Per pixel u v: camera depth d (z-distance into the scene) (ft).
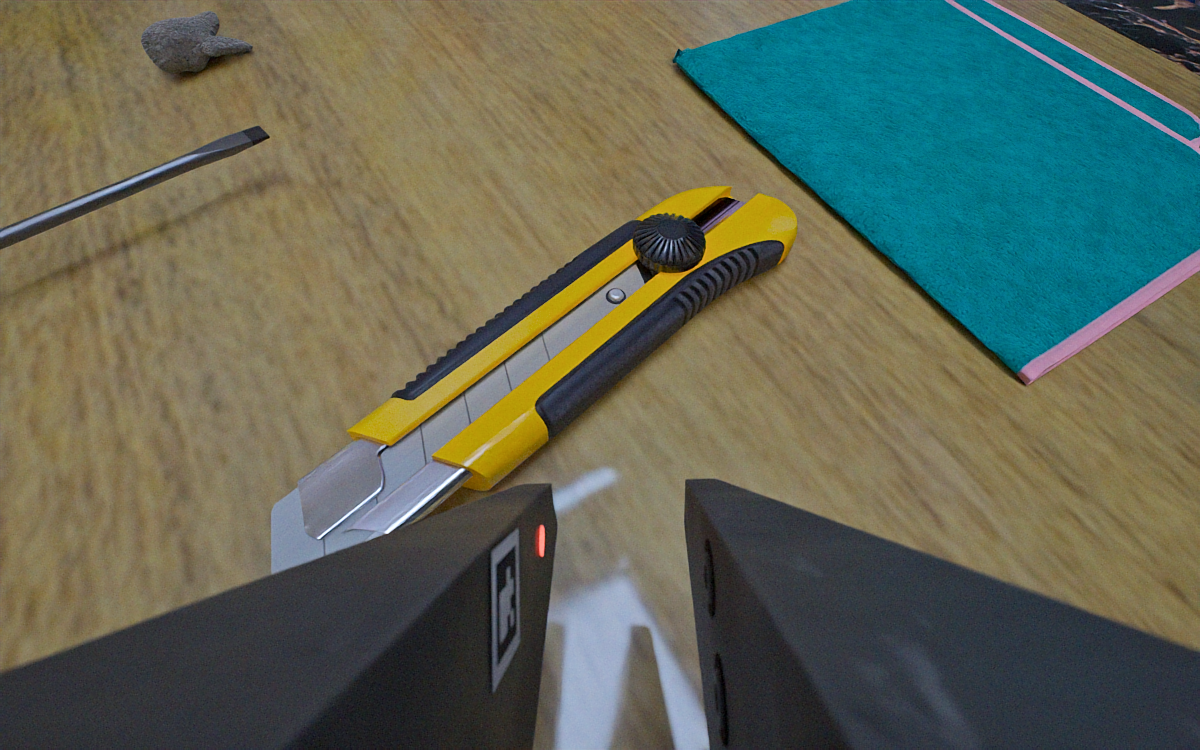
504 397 0.520
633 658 0.460
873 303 0.680
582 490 0.533
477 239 0.697
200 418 0.549
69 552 0.478
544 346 0.567
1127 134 0.858
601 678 0.451
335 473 0.480
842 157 0.787
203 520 0.498
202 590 0.468
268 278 0.645
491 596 0.189
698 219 0.693
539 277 0.670
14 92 0.794
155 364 0.578
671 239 0.602
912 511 0.542
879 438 0.582
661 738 0.432
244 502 0.509
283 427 0.549
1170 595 0.514
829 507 0.539
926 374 0.629
